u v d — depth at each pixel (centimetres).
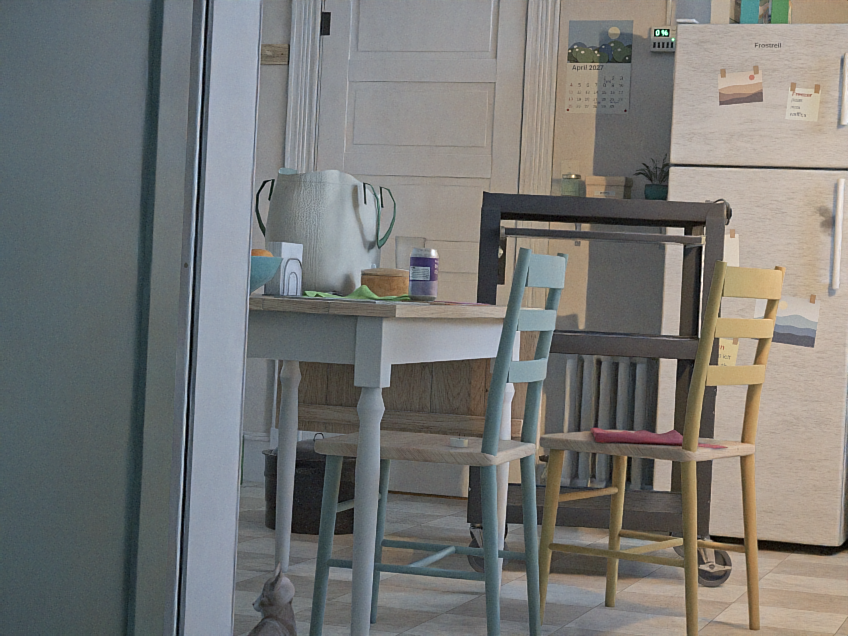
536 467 672.7
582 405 651.9
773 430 578.9
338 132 702.2
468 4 685.5
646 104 662.0
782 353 578.0
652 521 503.6
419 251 417.2
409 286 418.7
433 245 690.4
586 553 428.3
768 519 579.3
